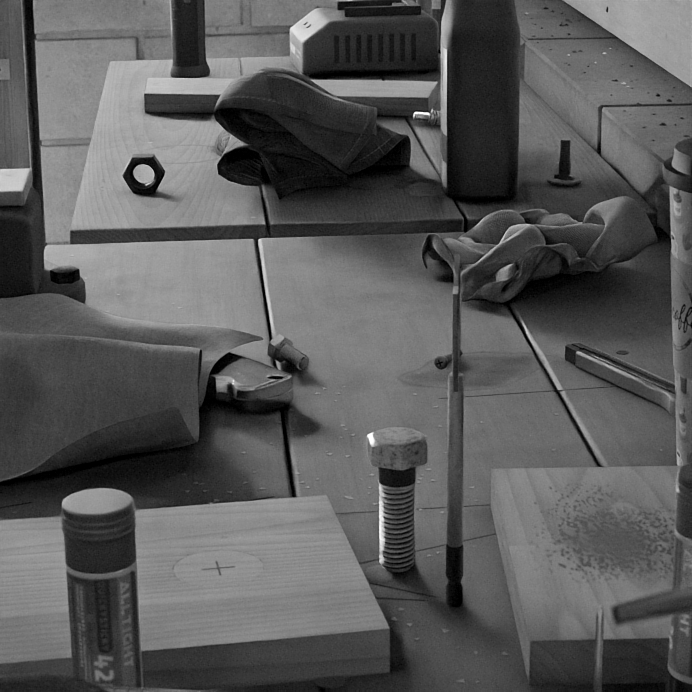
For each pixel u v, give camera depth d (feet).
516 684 2.393
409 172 5.241
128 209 4.869
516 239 4.047
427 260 4.353
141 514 2.781
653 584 2.524
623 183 5.084
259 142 4.970
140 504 2.981
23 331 3.474
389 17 6.736
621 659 2.381
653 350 3.694
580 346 3.625
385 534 2.707
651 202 4.999
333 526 2.730
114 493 2.207
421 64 6.761
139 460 3.164
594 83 5.969
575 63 6.343
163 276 4.253
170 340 3.528
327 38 6.686
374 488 3.032
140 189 5.027
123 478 3.087
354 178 5.177
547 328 3.841
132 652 2.216
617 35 6.790
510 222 4.274
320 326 3.874
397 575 2.715
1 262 3.868
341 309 3.987
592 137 5.721
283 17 11.747
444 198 4.939
